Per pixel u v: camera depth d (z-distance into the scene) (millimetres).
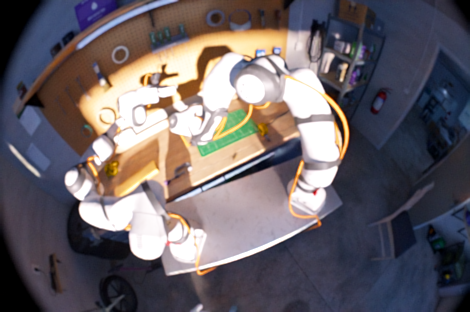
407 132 2245
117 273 999
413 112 2824
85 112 575
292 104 357
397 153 1911
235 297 1027
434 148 1738
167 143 990
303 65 1390
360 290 878
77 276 427
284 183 782
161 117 1046
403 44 783
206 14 628
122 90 688
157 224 341
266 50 1047
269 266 1217
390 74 1226
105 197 322
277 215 684
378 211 1401
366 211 1434
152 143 1001
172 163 888
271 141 960
